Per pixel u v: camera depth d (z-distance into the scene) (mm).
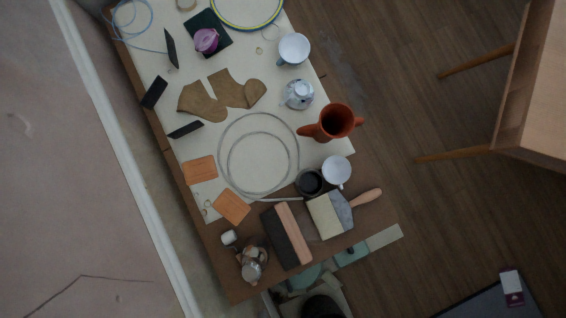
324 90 886
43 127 481
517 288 1552
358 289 1545
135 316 486
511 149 908
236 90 878
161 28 895
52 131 498
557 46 888
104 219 524
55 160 473
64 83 603
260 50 894
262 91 869
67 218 440
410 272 1558
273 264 835
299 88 834
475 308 1540
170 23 897
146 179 771
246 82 881
